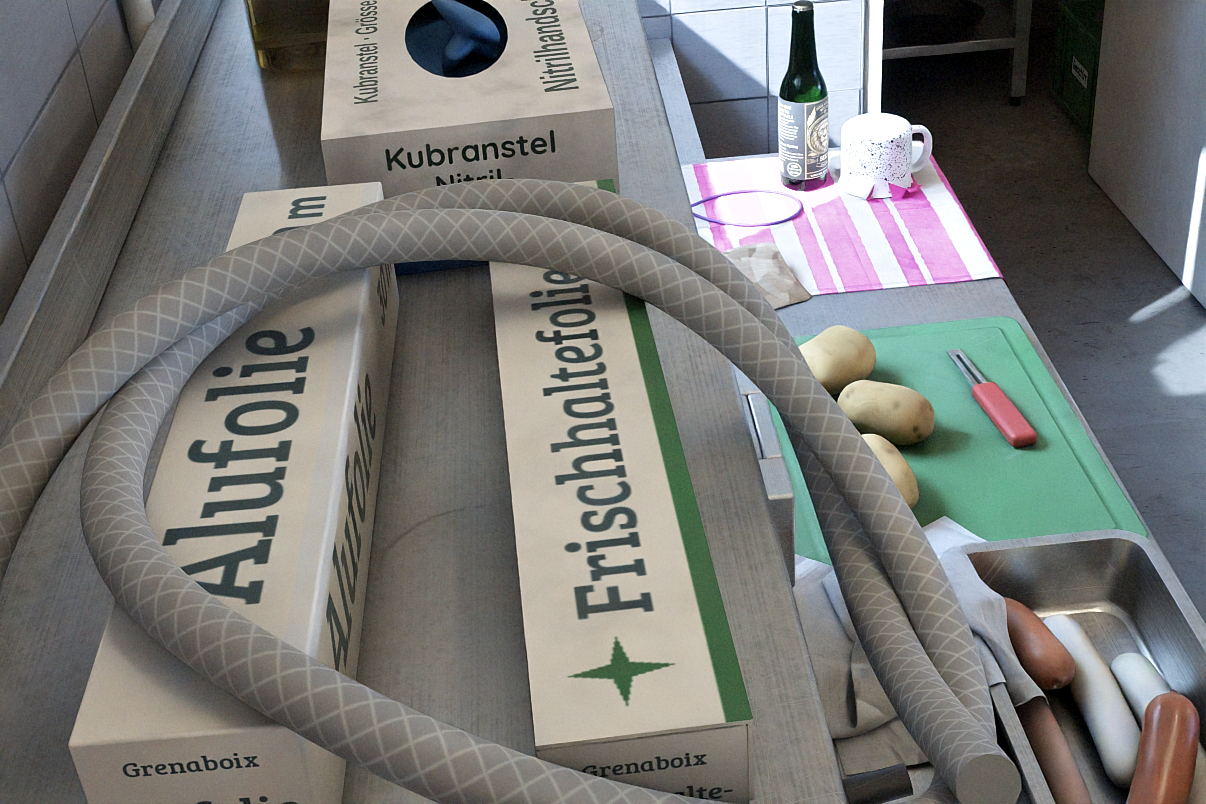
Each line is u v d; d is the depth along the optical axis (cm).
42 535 55.4
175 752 38.9
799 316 176.9
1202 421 313.1
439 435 59.0
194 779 39.4
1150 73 361.6
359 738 36.9
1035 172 410.9
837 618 134.1
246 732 38.7
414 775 36.7
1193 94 340.9
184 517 46.2
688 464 56.3
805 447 57.9
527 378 52.1
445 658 48.7
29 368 59.3
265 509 46.2
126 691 40.1
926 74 470.7
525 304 56.3
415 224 53.3
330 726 37.1
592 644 41.0
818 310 177.8
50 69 74.3
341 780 44.1
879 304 178.0
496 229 54.0
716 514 53.8
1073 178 406.6
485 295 67.7
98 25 83.3
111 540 42.5
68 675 49.2
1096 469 147.0
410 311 67.0
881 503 54.2
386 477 56.9
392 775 36.9
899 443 150.9
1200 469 300.1
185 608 39.6
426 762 36.6
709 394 60.1
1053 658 120.8
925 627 51.6
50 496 57.3
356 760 37.2
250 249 51.5
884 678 49.3
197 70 92.7
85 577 53.2
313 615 42.2
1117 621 131.6
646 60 89.3
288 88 89.4
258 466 48.1
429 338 65.0
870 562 54.5
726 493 54.8
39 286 62.3
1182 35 343.0
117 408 48.7
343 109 68.8
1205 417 314.2
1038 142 426.0
